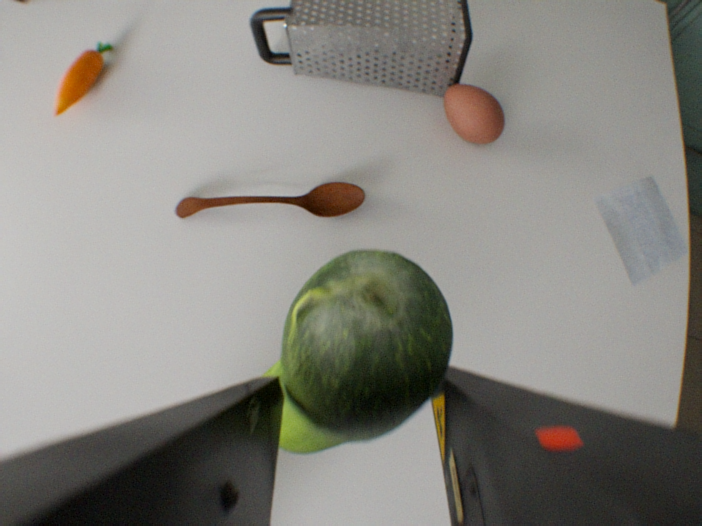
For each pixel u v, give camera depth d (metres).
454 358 0.376
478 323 0.386
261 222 0.403
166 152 0.420
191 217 0.401
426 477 0.345
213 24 0.475
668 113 0.483
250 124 0.432
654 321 0.395
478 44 0.484
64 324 0.363
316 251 0.398
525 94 0.465
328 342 0.067
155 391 0.353
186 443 0.051
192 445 0.053
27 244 0.383
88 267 0.381
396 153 0.431
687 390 1.125
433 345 0.070
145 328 0.369
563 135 0.452
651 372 0.379
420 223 0.410
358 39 0.379
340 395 0.070
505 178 0.430
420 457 0.351
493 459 0.052
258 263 0.392
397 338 0.067
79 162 0.413
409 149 0.433
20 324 0.359
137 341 0.365
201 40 0.466
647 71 0.503
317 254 0.397
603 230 0.421
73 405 0.342
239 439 0.074
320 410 0.080
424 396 0.075
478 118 0.389
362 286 0.071
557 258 0.408
